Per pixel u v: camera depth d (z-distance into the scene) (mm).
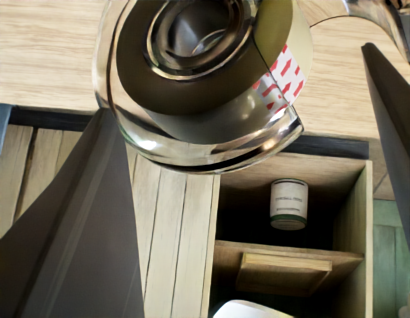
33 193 2024
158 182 2047
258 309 343
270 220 2246
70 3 241
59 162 2067
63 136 2104
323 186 2303
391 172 136
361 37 243
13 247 118
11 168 2058
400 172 121
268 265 2037
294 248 2011
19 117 2198
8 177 2045
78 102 313
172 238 1973
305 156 2113
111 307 135
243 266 2075
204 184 2045
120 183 152
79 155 138
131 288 147
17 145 2090
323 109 296
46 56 277
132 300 146
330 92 282
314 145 2174
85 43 265
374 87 129
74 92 304
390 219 2620
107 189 144
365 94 281
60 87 301
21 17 252
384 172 2408
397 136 113
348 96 284
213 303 2481
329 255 2003
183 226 1989
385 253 2569
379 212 2631
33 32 261
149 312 1883
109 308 134
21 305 105
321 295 2499
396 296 2500
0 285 110
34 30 260
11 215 1995
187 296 1904
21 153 2079
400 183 126
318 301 2489
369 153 2274
